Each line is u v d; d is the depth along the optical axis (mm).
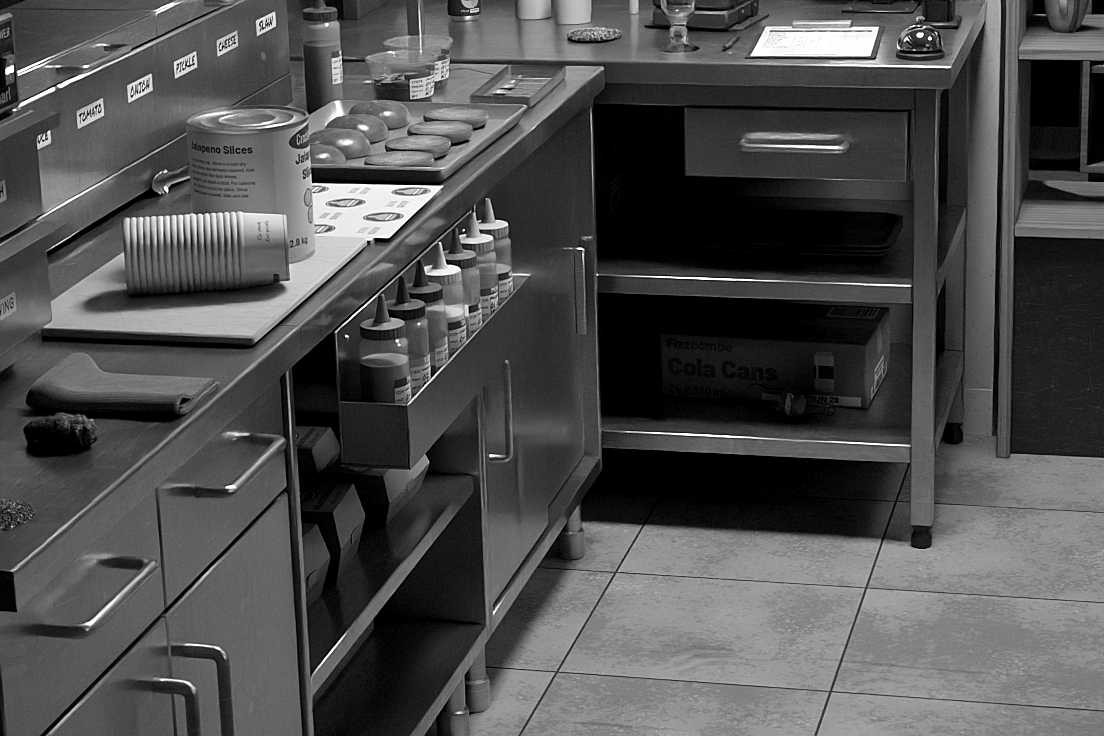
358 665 3988
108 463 2686
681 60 4707
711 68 4683
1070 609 4584
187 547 2892
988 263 5381
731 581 4753
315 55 4307
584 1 5092
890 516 5050
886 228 5060
